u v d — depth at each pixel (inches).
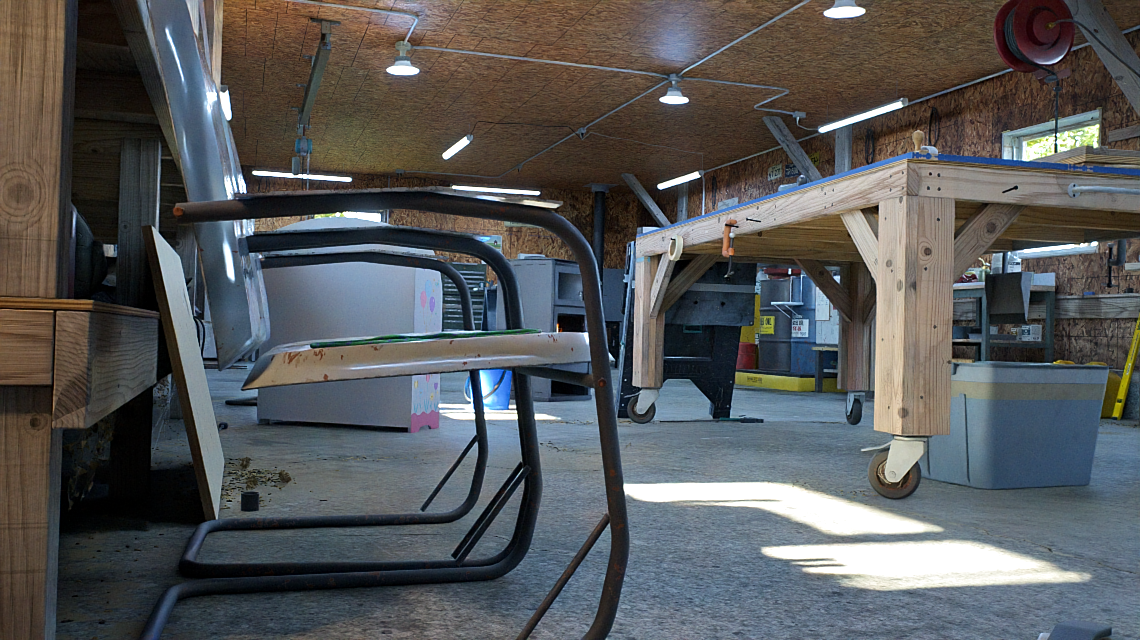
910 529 93.27
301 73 330.54
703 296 205.56
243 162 512.85
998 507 107.54
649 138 422.46
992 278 176.22
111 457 97.83
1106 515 104.27
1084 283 274.63
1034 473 122.90
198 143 48.22
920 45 280.98
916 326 107.83
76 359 46.63
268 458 131.24
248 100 372.31
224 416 190.68
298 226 176.05
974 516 101.41
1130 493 120.90
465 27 276.04
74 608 60.00
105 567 70.28
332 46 298.06
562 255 574.11
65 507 92.60
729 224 151.11
